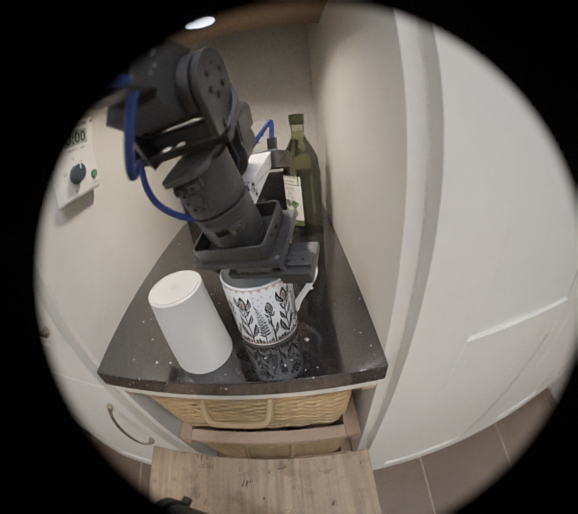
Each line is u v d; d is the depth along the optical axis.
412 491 0.669
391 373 0.311
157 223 0.523
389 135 0.182
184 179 0.159
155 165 0.165
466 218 0.171
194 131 0.151
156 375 0.260
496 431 0.784
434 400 0.371
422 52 0.111
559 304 0.279
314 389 0.275
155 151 0.168
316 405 0.363
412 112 0.142
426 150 0.159
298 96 0.564
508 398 0.517
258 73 0.509
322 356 0.284
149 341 0.309
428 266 0.197
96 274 0.293
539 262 0.220
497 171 0.148
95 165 0.251
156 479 0.230
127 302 0.379
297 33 0.440
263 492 0.245
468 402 0.430
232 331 0.325
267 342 0.299
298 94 0.560
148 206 0.477
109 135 0.289
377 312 0.299
